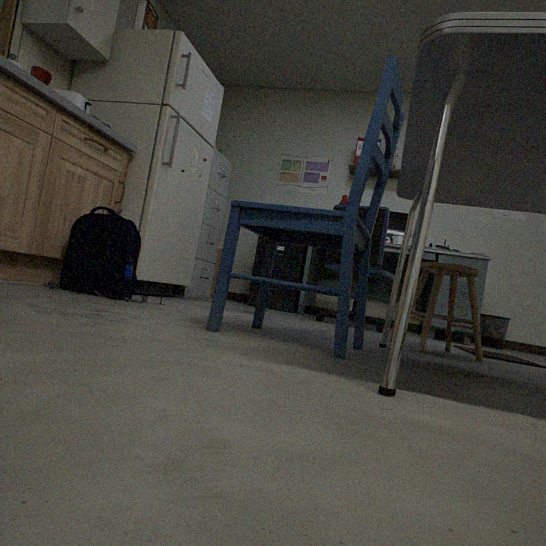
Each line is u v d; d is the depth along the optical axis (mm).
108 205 2462
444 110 882
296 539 290
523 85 916
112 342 907
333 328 2663
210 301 3468
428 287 3842
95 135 2258
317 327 2501
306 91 4611
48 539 248
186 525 284
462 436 626
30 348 723
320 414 615
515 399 1058
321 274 4357
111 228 2030
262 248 3971
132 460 367
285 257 3913
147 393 575
